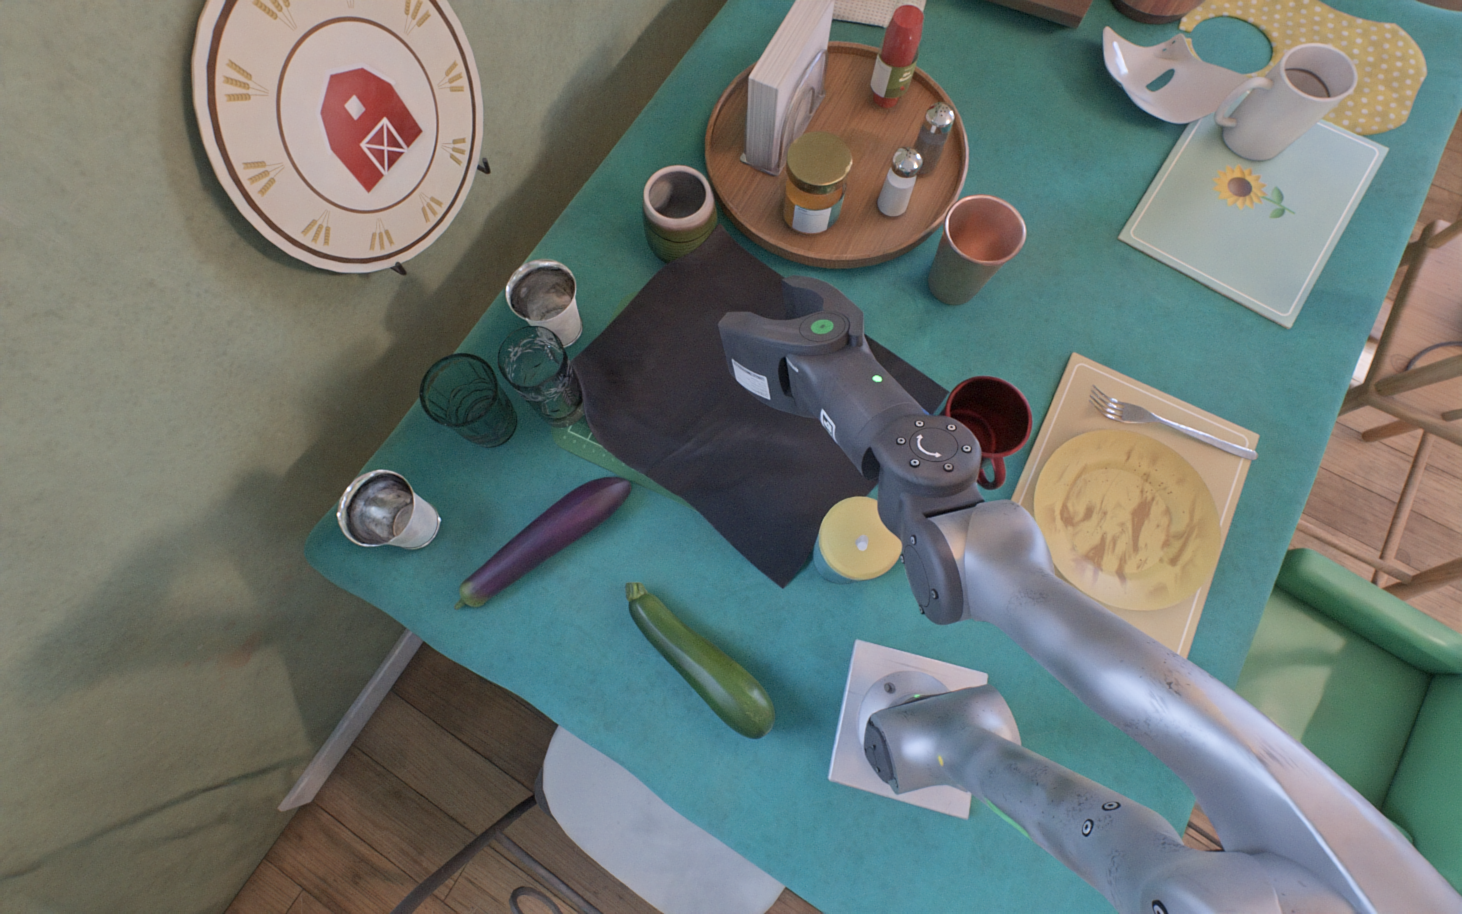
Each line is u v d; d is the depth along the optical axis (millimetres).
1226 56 897
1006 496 730
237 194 581
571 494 696
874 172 821
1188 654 677
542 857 1306
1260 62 893
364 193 681
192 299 621
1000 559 361
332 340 794
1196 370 769
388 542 656
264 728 1085
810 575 710
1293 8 914
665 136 870
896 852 634
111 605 714
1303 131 793
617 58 1010
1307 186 829
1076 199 838
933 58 906
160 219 564
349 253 697
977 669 679
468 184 788
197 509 747
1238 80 837
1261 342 778
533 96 889
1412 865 200
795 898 1278
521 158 931
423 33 659
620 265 822
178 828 1022
